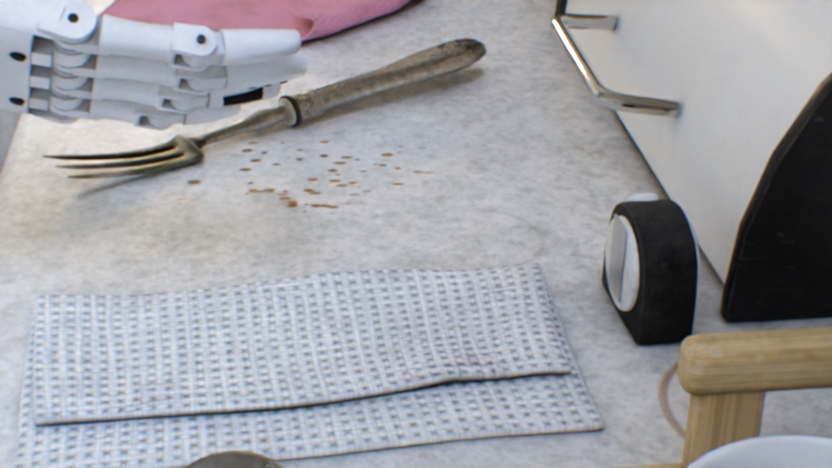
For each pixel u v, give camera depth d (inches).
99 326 21.26
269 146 27.80
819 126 20.48
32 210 25.17
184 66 19.78
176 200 25.60
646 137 26.65
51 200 25.53
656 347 21.36
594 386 20.39
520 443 19.13
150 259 23.61
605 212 25.41
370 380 20.01
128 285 22.82
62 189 25.94
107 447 18.66
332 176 26.60
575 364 20.66
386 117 29.19
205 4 35.31
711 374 15.82
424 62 29.91
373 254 23.87
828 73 20.76
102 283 22.86
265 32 19.86
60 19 18.91
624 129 28.80
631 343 21.45
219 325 21.36
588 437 19.27
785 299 21.86
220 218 24.99
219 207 25.37
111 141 27.91
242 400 19.51
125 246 24.00
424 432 19.09
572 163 27.28
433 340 21.07
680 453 18.98
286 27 33.84
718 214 22.76
